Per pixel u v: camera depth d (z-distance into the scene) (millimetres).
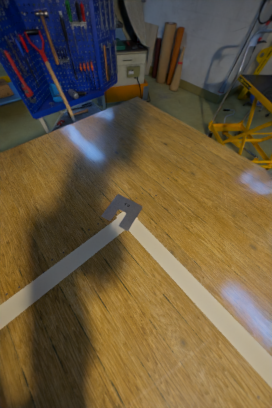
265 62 1943
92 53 1381
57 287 269
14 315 246
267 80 1187
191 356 226
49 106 1450
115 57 1607
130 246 310
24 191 376
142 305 258
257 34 1144
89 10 1145
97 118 556
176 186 396
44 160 435
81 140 487
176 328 243
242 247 315
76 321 244
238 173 426
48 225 330
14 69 1082
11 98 1823
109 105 2134
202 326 245
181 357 225
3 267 284
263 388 210
